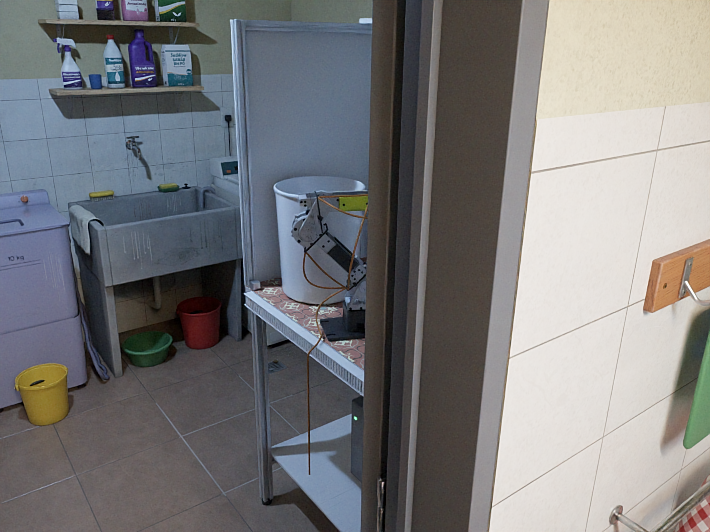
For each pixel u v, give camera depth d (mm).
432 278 664
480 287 608
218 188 3619
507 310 619
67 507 2329
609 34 587
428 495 751
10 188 3114
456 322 647
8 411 2912
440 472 722
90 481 2466
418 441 745
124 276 2992
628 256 735
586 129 606
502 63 533
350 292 1945
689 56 689
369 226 739
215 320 3495
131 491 2415
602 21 575
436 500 739
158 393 3077
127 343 3384
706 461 1154
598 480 875
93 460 2587
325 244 1634
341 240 1846
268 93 1904
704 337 962
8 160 3072
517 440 703
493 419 663
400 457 763
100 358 3400
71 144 3227
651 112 671
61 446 2672
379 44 661
